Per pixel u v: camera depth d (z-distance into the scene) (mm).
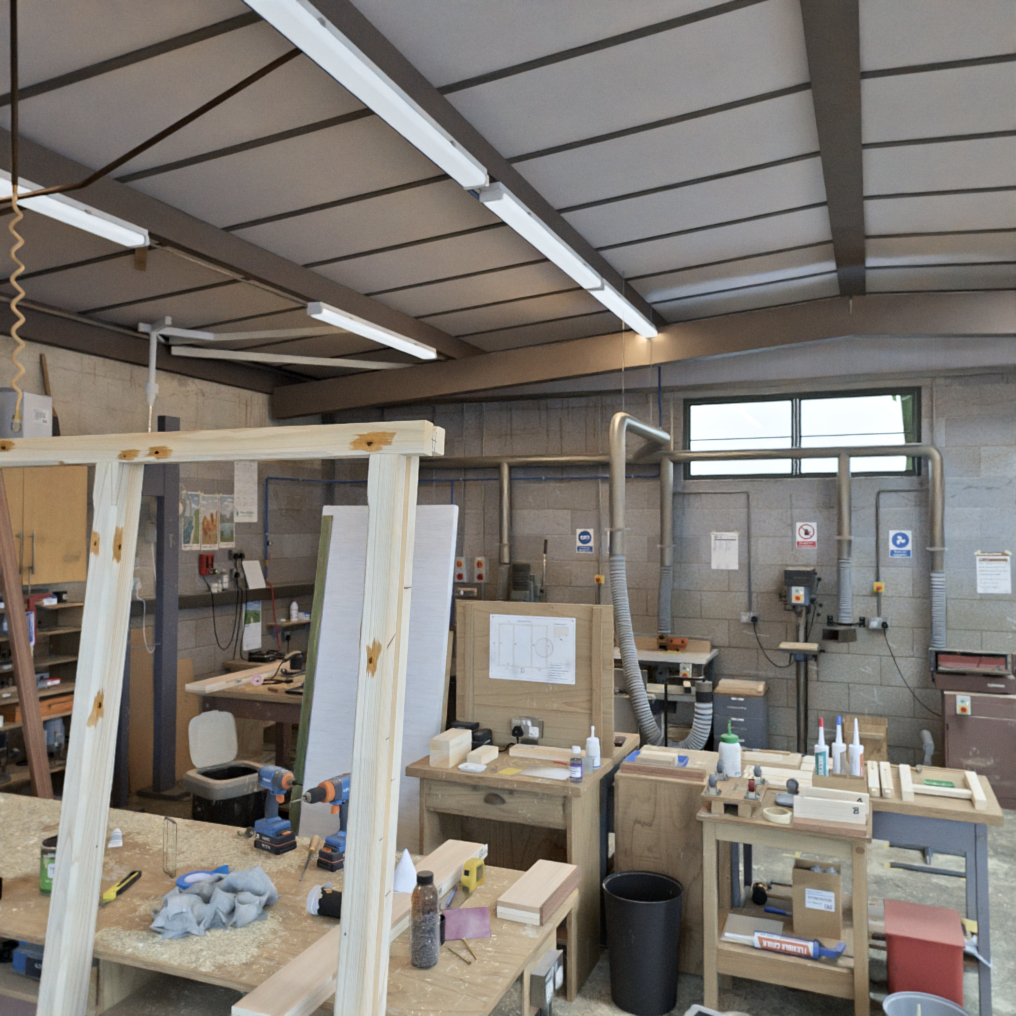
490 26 3128
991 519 6589
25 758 5740
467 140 3751
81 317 6155
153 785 6170
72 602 5757
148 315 6298
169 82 3356
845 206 4957
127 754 5887
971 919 3854
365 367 7520
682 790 3773
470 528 8166
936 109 3874
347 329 5913
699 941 3736
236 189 4315
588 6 3054
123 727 5856
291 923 2255
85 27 3003
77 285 5573
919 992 3162
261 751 7308
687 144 4153
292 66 3296
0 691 5201
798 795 3535
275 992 1843
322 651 4524
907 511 6798
